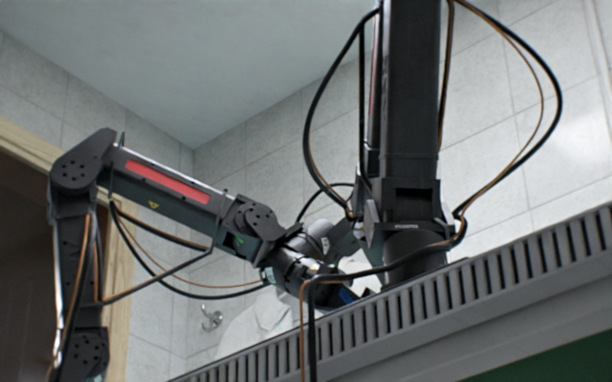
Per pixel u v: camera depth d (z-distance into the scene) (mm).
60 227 1482
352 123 2846
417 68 1131
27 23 2815
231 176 3082
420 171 1130
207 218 1554
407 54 1130
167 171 1572
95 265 1449
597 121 2345
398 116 1129
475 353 950
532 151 1129
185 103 3083
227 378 1078
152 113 3115
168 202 1557
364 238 1289
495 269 922
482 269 931
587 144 2337
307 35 2873
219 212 1554
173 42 2882
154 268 2926
